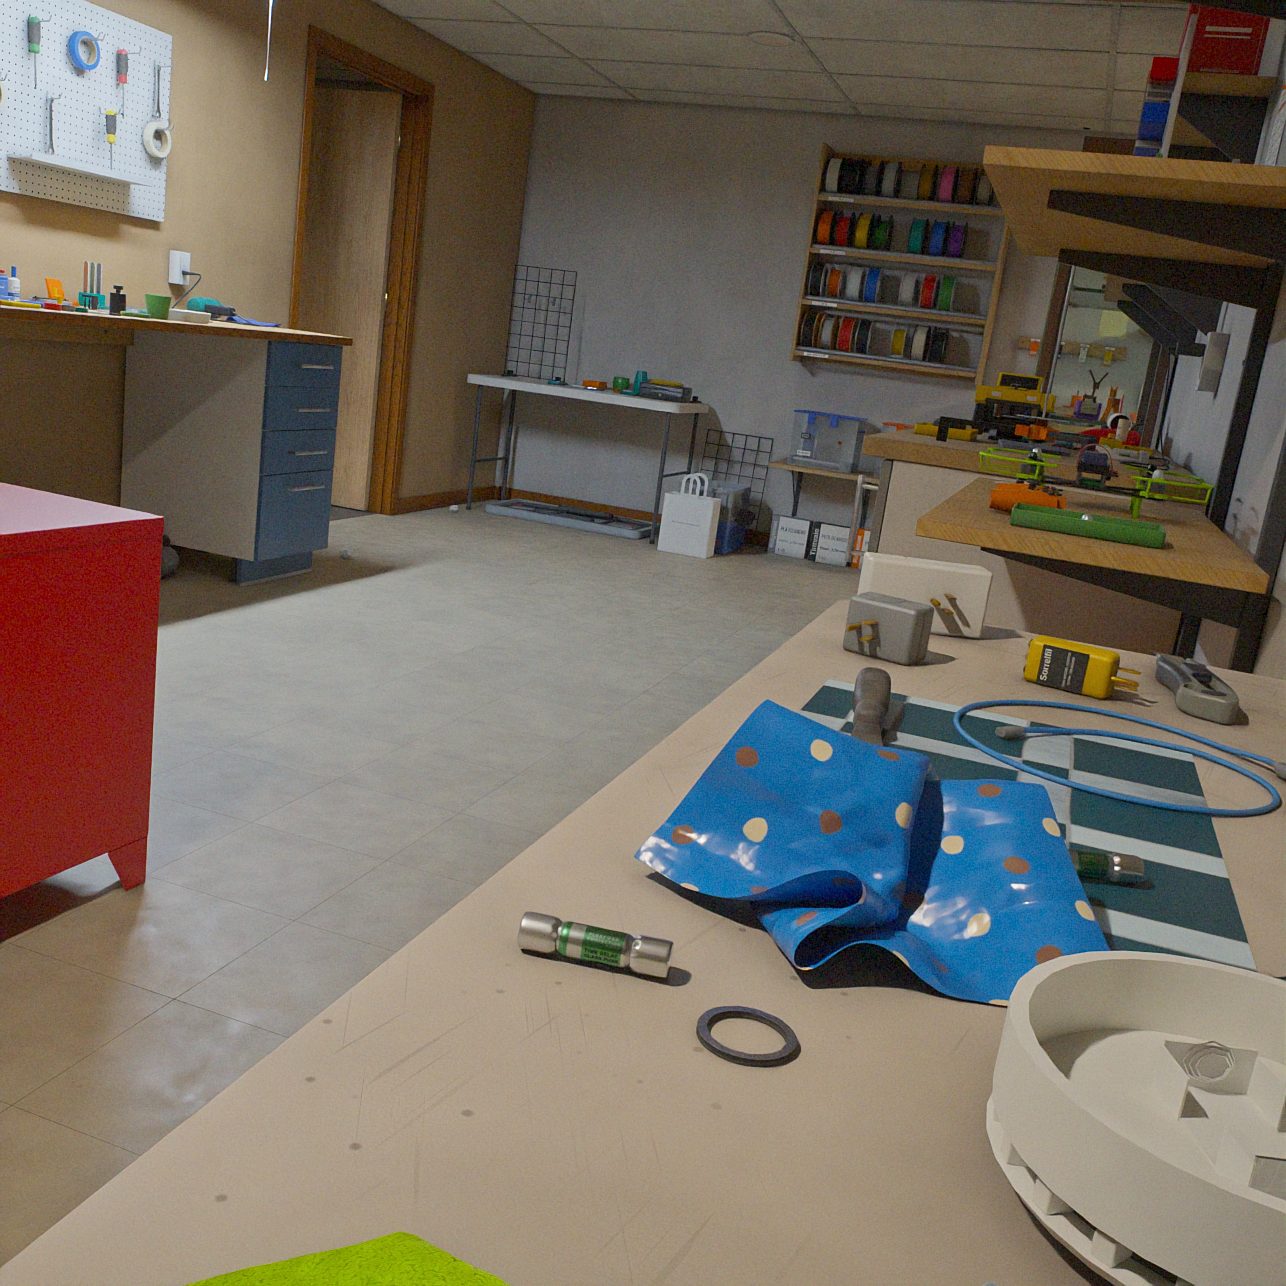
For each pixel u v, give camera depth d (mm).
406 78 5879
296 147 5232
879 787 504
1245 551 1714
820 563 6833
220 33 4678
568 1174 329
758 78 6055
